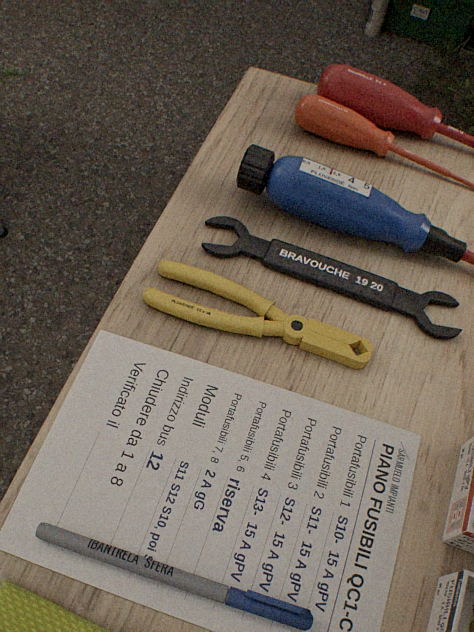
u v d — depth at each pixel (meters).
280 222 0.365
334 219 0.344
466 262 0.358
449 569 0.277
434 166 0.383
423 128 0.392
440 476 0.297
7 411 1.236
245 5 1.936
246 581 0.272
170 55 1.779
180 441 0.300
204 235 0.359
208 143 0.395
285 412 0.309
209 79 1.727
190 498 0.288
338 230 0.357
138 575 0.272
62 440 0.299
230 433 0.303
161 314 0.333
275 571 0.274
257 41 1.831
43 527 0.271
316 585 0.272
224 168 0.385
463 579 0.247
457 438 0.306
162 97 1.682
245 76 0.431
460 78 1.780
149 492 0.289
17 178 1.524
